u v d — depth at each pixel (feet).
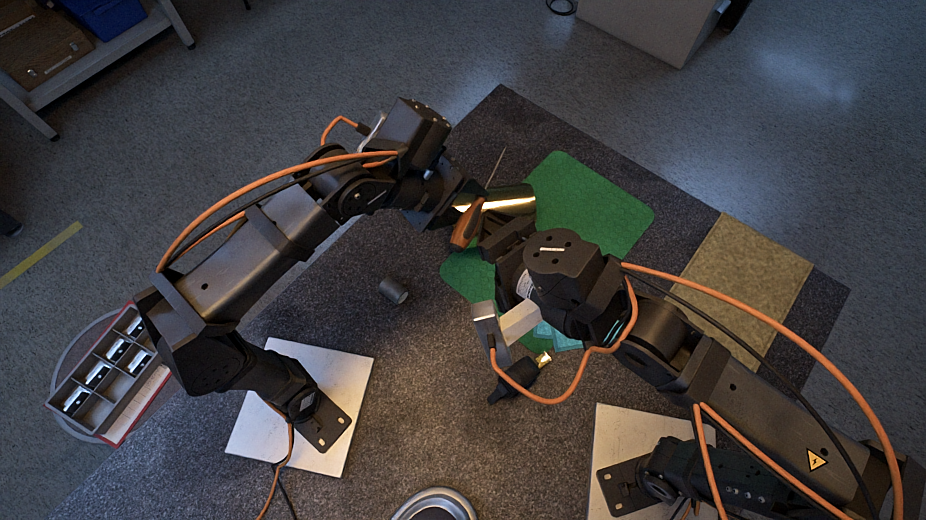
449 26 9.029
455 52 8.732
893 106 8.185
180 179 7.516
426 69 8.547
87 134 7.901
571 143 3.858
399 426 2.918
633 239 3.471
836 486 1.377
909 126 7.996
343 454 2.798
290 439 2.615
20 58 7.276
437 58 8.666
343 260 3.403
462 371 3.064
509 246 1.904
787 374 3.058
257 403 2.922
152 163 7.649
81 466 5.724
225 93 8.295
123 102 8.203
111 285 6.736
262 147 7.790
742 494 1.844
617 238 3.475
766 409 1.466
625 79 8.449
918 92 8.324
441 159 2.131
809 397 6.083
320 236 1.691
